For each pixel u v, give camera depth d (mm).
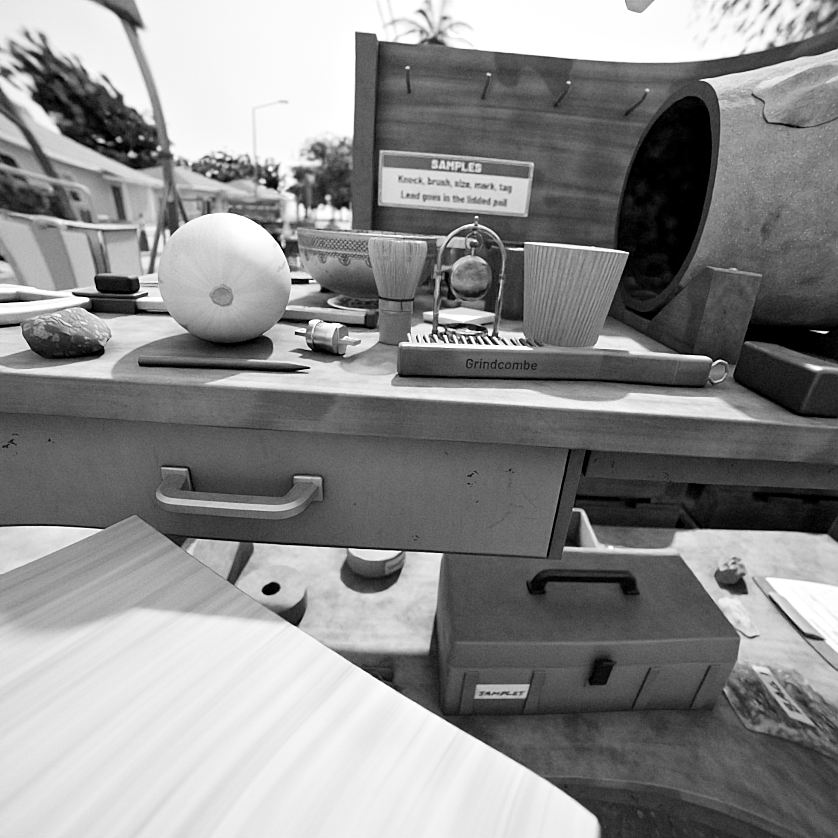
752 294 481
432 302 758
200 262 355
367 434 349
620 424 346
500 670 647
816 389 351
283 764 205
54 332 351
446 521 425
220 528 427
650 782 618
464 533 430
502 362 386
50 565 309
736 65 807
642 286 701
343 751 213
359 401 338
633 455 408
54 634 262
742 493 1330
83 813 197
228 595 300
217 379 343
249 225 394
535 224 913
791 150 461
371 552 956
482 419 344
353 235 560
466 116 833
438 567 998
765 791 642
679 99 544
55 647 255
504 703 679
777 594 960
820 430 349
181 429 385
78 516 423
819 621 913
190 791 197
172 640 262
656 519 1315
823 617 925
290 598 825
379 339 484
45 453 394
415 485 409
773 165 461
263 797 194
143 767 205
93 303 529
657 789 619
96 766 207
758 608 933
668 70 803
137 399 336
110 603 282
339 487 409
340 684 248
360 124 813
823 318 578
